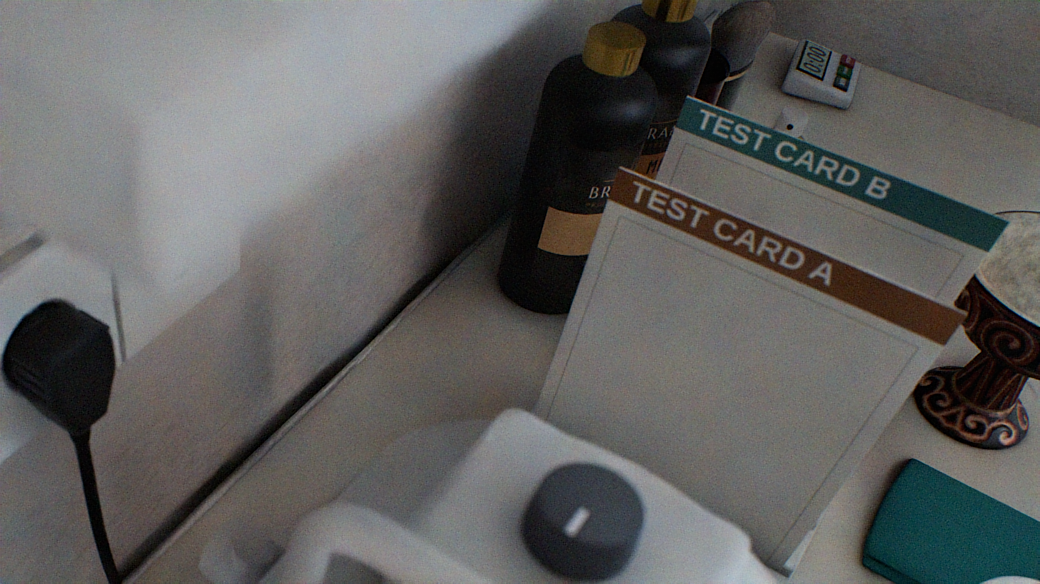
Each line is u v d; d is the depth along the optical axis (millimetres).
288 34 92
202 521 577
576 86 576
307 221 538
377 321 693
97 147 86
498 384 649
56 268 375
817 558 567
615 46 557
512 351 668
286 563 266
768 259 412
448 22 115
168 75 86
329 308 618
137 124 82
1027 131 853
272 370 596
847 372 419
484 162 707
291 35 92
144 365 478
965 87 890
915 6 876
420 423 627
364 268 630
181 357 503
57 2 94
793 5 939
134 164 85
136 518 550
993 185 800
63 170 92
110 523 529
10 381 396
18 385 383
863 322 403
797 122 630
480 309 694
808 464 458
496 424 292
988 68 870
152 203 88
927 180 802
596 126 576
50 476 461
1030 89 859
